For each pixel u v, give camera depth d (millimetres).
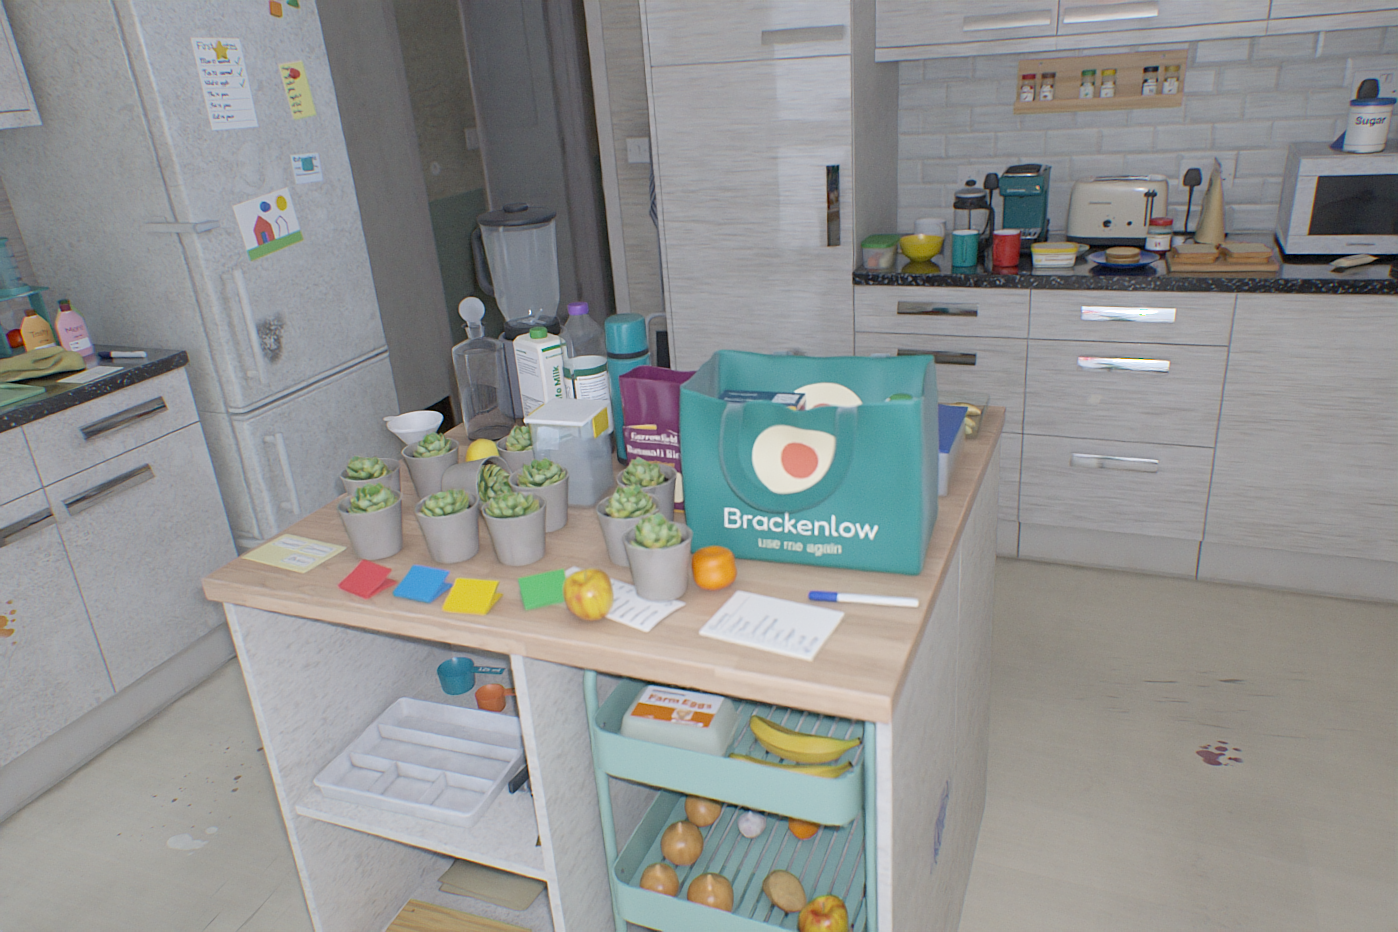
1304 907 1945
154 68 2429
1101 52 3063
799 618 1262
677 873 1614
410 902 1942
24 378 2478
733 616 1276
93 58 2468
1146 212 2974
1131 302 2755
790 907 1498
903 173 3408
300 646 1644
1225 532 2897
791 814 1329
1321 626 2777
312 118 2883
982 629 1903
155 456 2631
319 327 2972
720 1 2857
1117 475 2948
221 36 2590
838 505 1353
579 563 1443
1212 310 2689
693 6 2890
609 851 1551
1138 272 2751
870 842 1350
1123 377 2837
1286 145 2982
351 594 1405
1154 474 2908
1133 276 2715
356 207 3069
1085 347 2844
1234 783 2252
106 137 2549
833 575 1363
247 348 2741
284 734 1631
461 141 4596
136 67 2430
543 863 1509
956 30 2900
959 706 1689
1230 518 2877
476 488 1569
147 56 2412
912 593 1308
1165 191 2958
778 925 1510
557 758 1440
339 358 3057
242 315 2717
